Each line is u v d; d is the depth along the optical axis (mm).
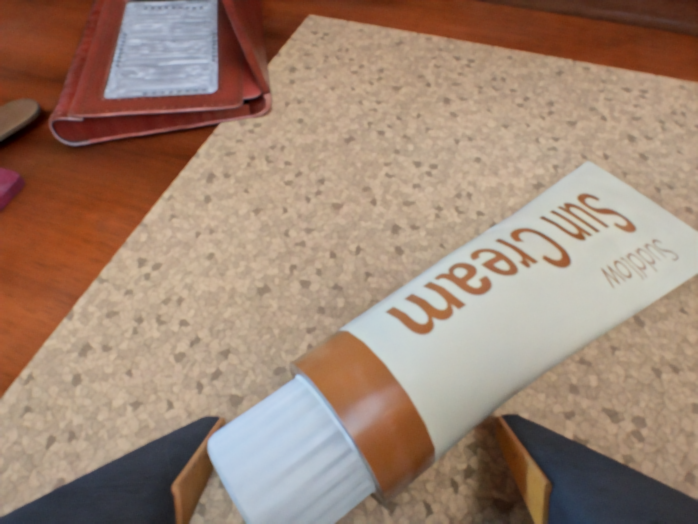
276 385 128
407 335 97
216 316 141
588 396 124
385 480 89
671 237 147
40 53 232
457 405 94
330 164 177
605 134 183
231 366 132
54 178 181
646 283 129
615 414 121
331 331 137
